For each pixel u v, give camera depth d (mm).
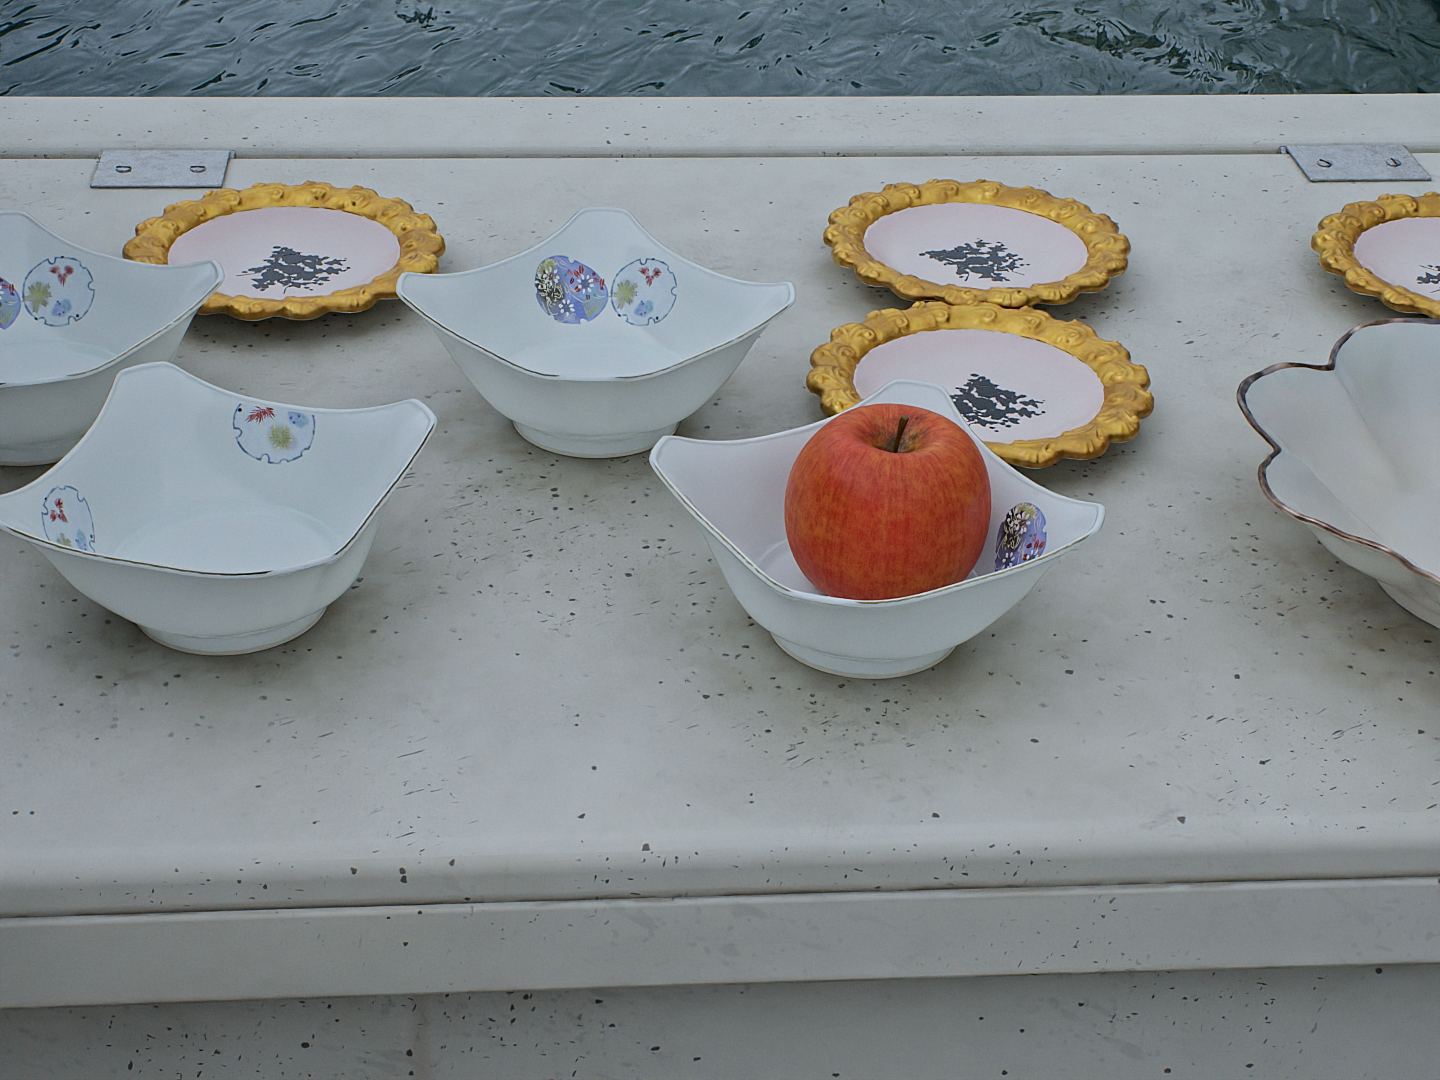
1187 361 923
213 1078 720
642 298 893
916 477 711
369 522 718
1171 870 678
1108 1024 737
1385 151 1109
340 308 911
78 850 653
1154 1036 741
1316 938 695
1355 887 686
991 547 757
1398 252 1002
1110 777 693
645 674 732
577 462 843
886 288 973
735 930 677
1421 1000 741
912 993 724
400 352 912
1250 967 700
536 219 1022
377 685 723
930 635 709
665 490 828
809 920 677
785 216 1032
